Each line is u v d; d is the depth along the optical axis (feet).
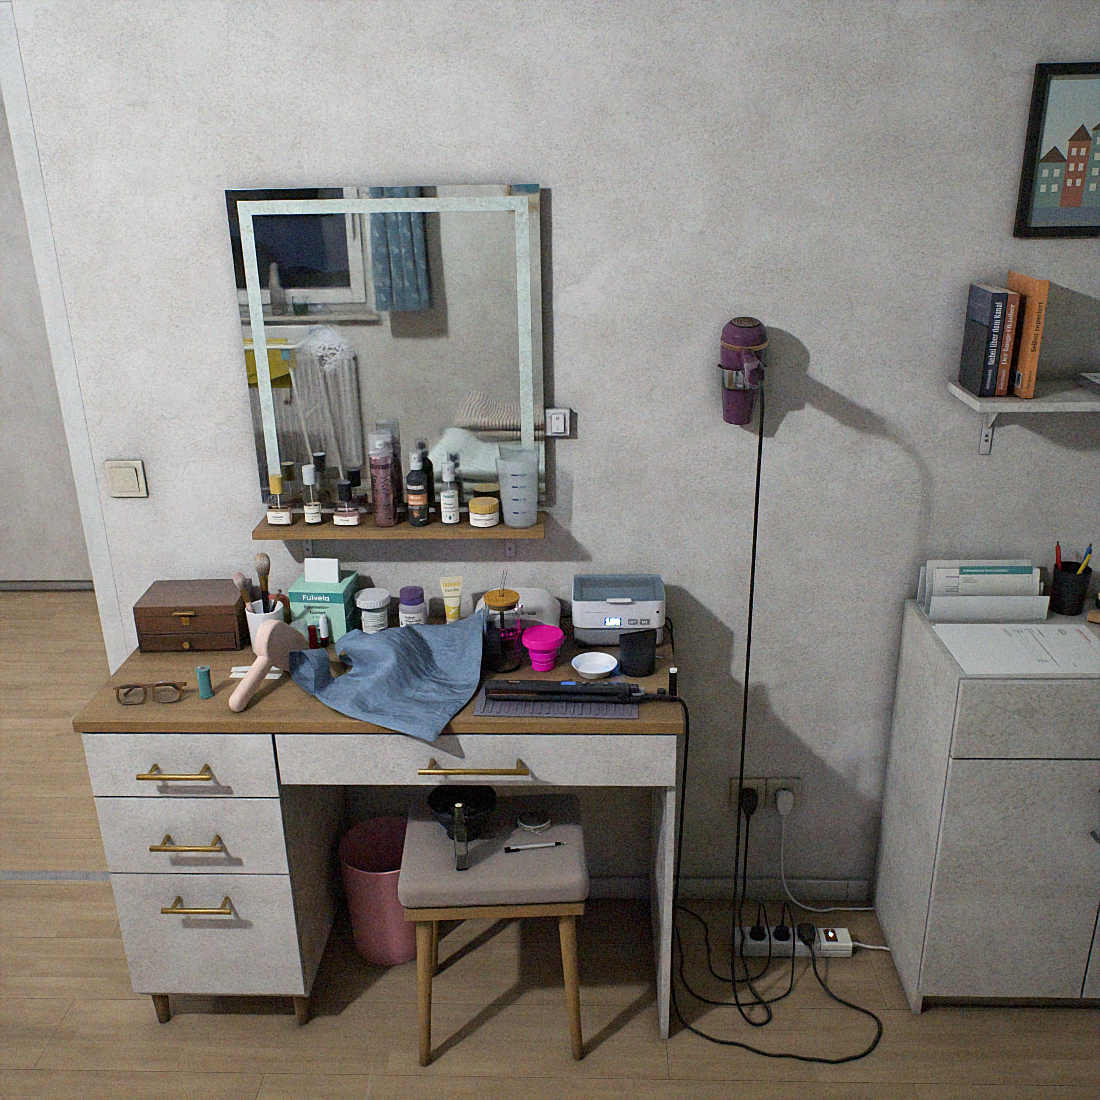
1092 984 7.245
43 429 13.897
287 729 6.449
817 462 7.317
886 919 8.127
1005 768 6.663
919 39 6.357
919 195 6.672
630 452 7.339
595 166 6.679
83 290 7.074
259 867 6.834
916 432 7.216
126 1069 7.150
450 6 6.384
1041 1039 7.242
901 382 7.098
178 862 6.842
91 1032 7.454
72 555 14.530
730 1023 7.422
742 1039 7.289
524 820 7.141
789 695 7.972
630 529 7.542
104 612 7.934
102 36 6.512
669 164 6.659
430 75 6.525
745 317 6.797
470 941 8.227
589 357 7.113
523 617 7.091
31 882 8.984
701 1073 7.032
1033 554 7.501
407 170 6.728
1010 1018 7.417
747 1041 7.273
